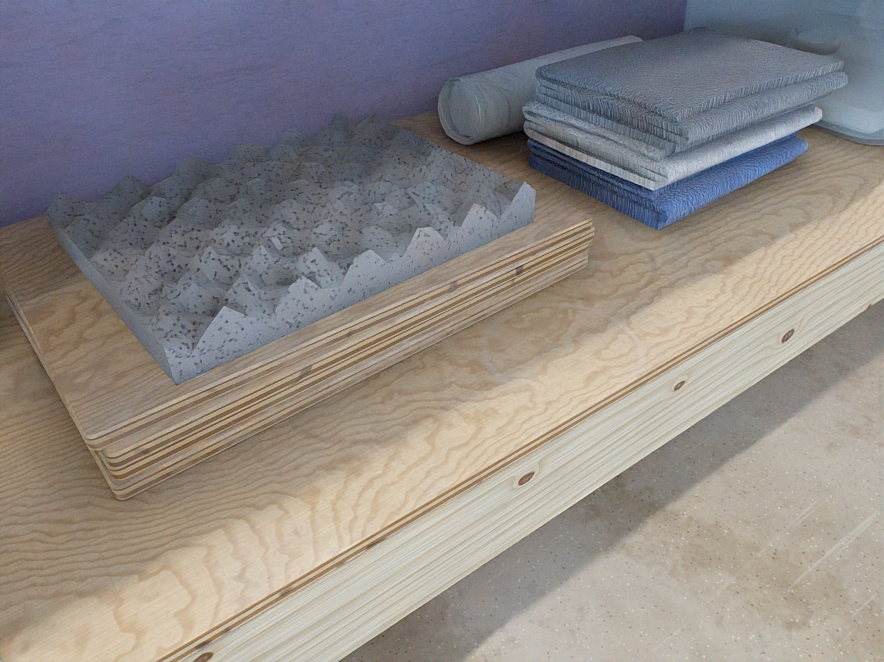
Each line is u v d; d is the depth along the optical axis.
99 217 0.520
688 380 0.538
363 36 0.844
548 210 0.581
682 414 0.564
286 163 0.580
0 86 0.651
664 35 1.164
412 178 0.572
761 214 0.671
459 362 0.502
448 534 0.435
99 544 0.383
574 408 0.463
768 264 0.600
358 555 0.389
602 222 0.662
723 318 0.540
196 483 0.416
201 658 0.350
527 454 0.446
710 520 0.755
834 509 0.765
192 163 0.582
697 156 0.631
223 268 0.465
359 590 0.406
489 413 0.460
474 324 0.537
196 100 0.763
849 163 0.760
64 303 0.482
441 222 0.510
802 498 0.777
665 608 0.674
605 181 0.678
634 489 0.790
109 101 0.712
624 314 0.545
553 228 0.557
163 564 0.372
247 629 0.361
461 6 0.905
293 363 0.446
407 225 0.514
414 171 0.574
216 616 0.348
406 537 0.408
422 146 0.628
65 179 0.724
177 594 0.358
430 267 0.510
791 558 0.717
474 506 0.438
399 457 0.430
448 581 0.466
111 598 0.357
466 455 0.431
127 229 0.494
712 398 0.585
